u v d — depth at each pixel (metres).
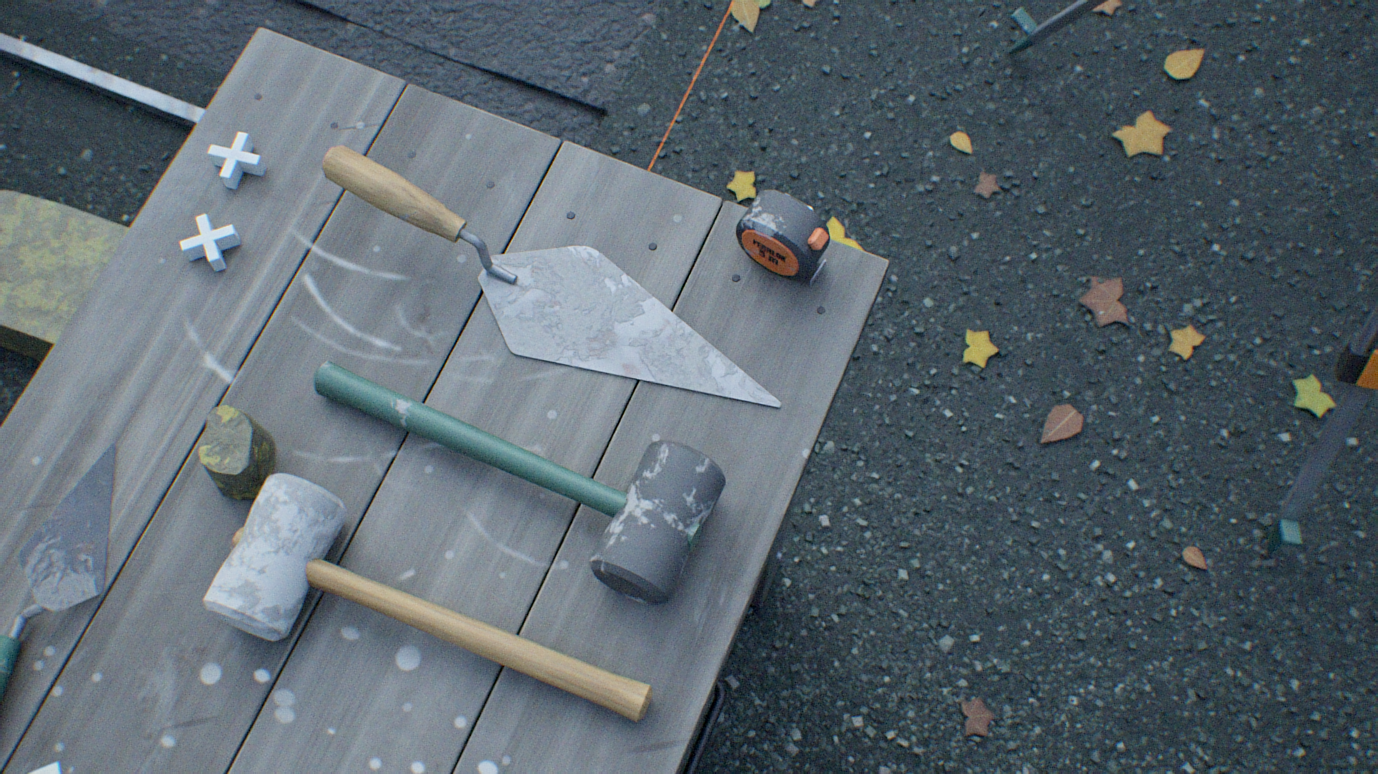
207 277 1.243
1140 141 2.307
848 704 1.977
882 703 1.978
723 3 2.416
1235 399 2.144
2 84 2.362
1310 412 2.136
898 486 2.095
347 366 1.211
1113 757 1.949
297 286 1.239
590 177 1.279
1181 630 2.014
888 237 2.249
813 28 2.397
